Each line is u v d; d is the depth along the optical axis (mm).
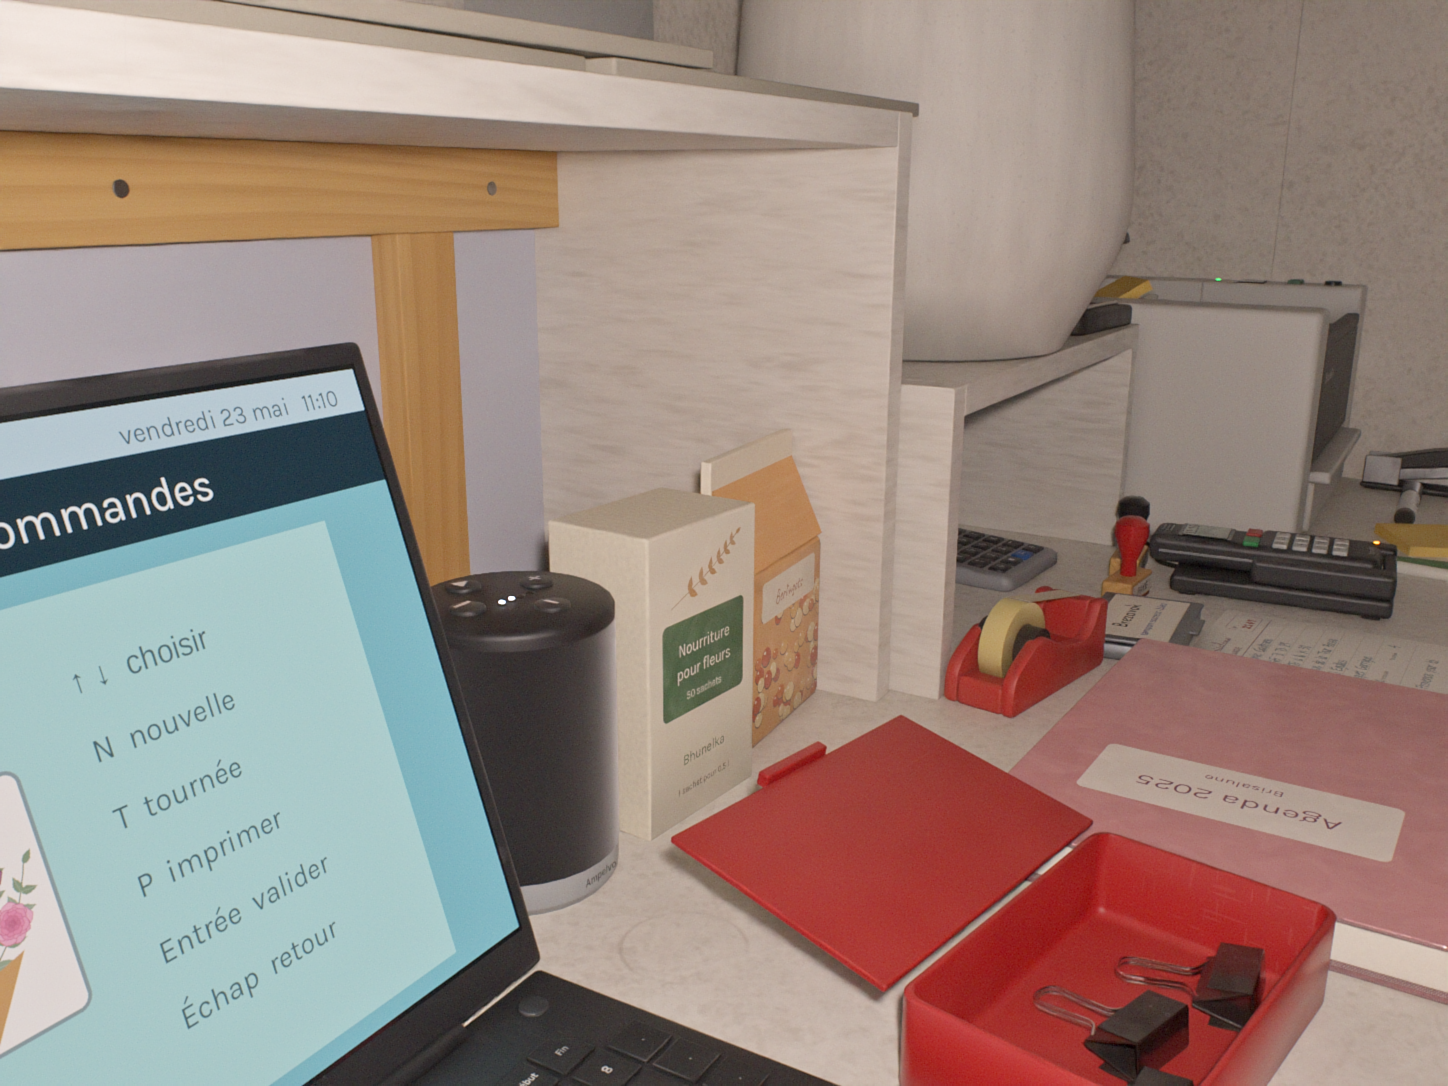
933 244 757
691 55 509
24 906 321
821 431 734
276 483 404
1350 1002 479
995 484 1131
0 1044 311
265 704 388
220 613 380
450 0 724
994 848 499
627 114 468
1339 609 910
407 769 429
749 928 526
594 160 770
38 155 510
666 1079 409
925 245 758
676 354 772
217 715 374
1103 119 770
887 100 680
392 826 420
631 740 586
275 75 335
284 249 643
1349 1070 442
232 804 374
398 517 444
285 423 411
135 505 364
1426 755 632
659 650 575
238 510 391
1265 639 863
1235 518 1065
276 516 402
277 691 392
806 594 729
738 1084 407
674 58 500
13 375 534
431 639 447
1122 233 823
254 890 375
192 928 357
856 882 466
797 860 472
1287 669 745
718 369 760
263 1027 370
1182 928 508
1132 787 598
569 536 580
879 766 540
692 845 470
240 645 384
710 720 619
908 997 416
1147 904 516
